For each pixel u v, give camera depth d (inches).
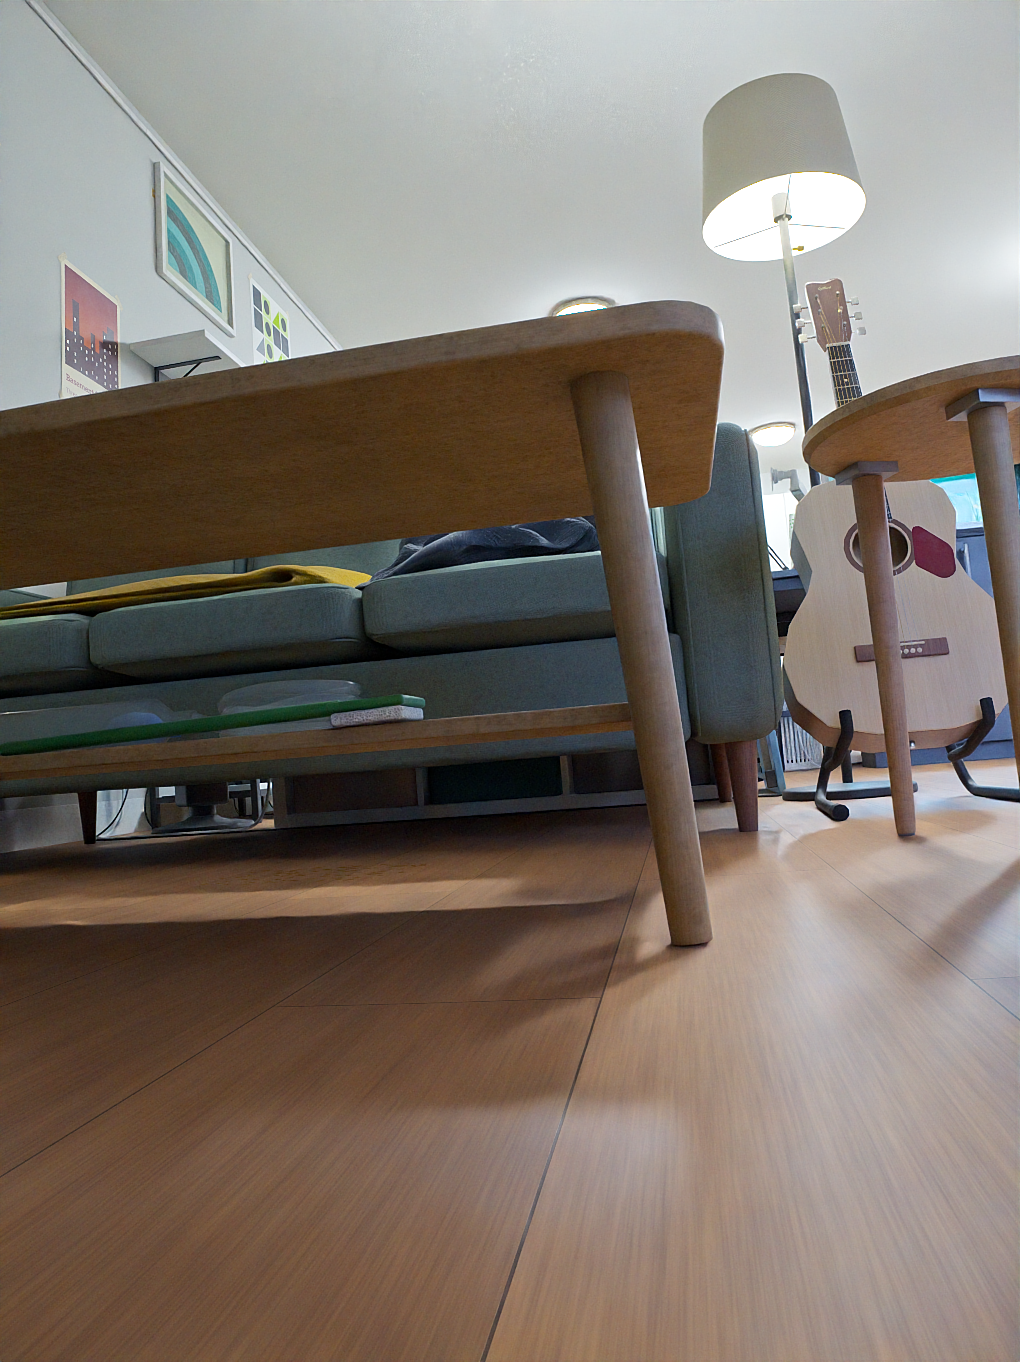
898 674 45.24
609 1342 8.05
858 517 46.30
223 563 83.31
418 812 90.55
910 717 59.82
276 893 42.34
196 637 57.36
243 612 56.91
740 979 20.52
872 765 127.94
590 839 57.10
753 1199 10.47
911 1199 10.09
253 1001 21.98
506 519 41.71
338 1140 13.20
